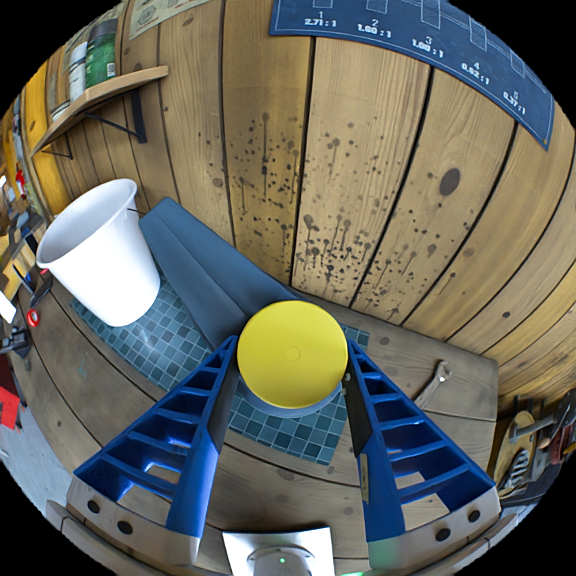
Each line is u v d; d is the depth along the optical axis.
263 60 0.187
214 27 0.135
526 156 0.115
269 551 0.173
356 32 0.114
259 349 0.086
